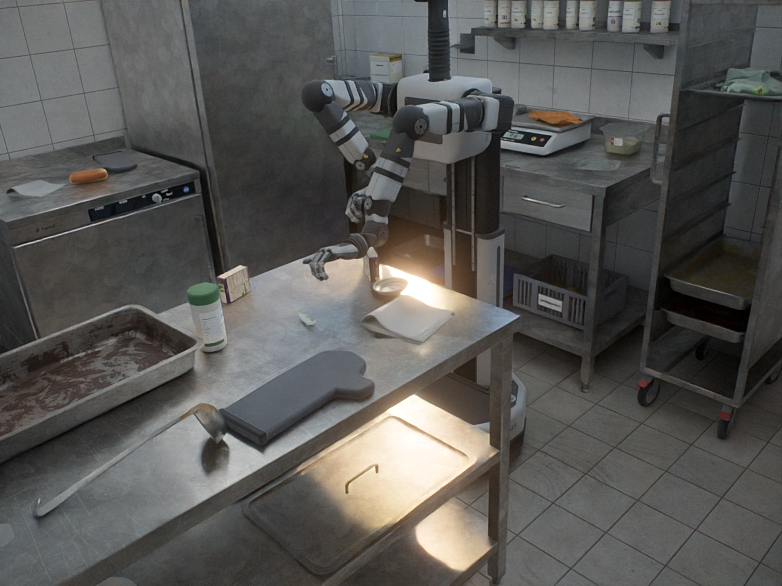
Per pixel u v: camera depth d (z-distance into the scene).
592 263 2.691
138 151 3.473
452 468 1.763
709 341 3.081
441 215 4.104
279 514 1.647
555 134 2.925
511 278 3.418
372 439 1.885
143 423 1.358
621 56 3.049
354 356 1.503
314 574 1.485
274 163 3.191
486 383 2.548
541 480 2.472
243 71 2.949
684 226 2.636
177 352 1.579
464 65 3.684
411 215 4.376
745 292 2.577
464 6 3.556
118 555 1.065
